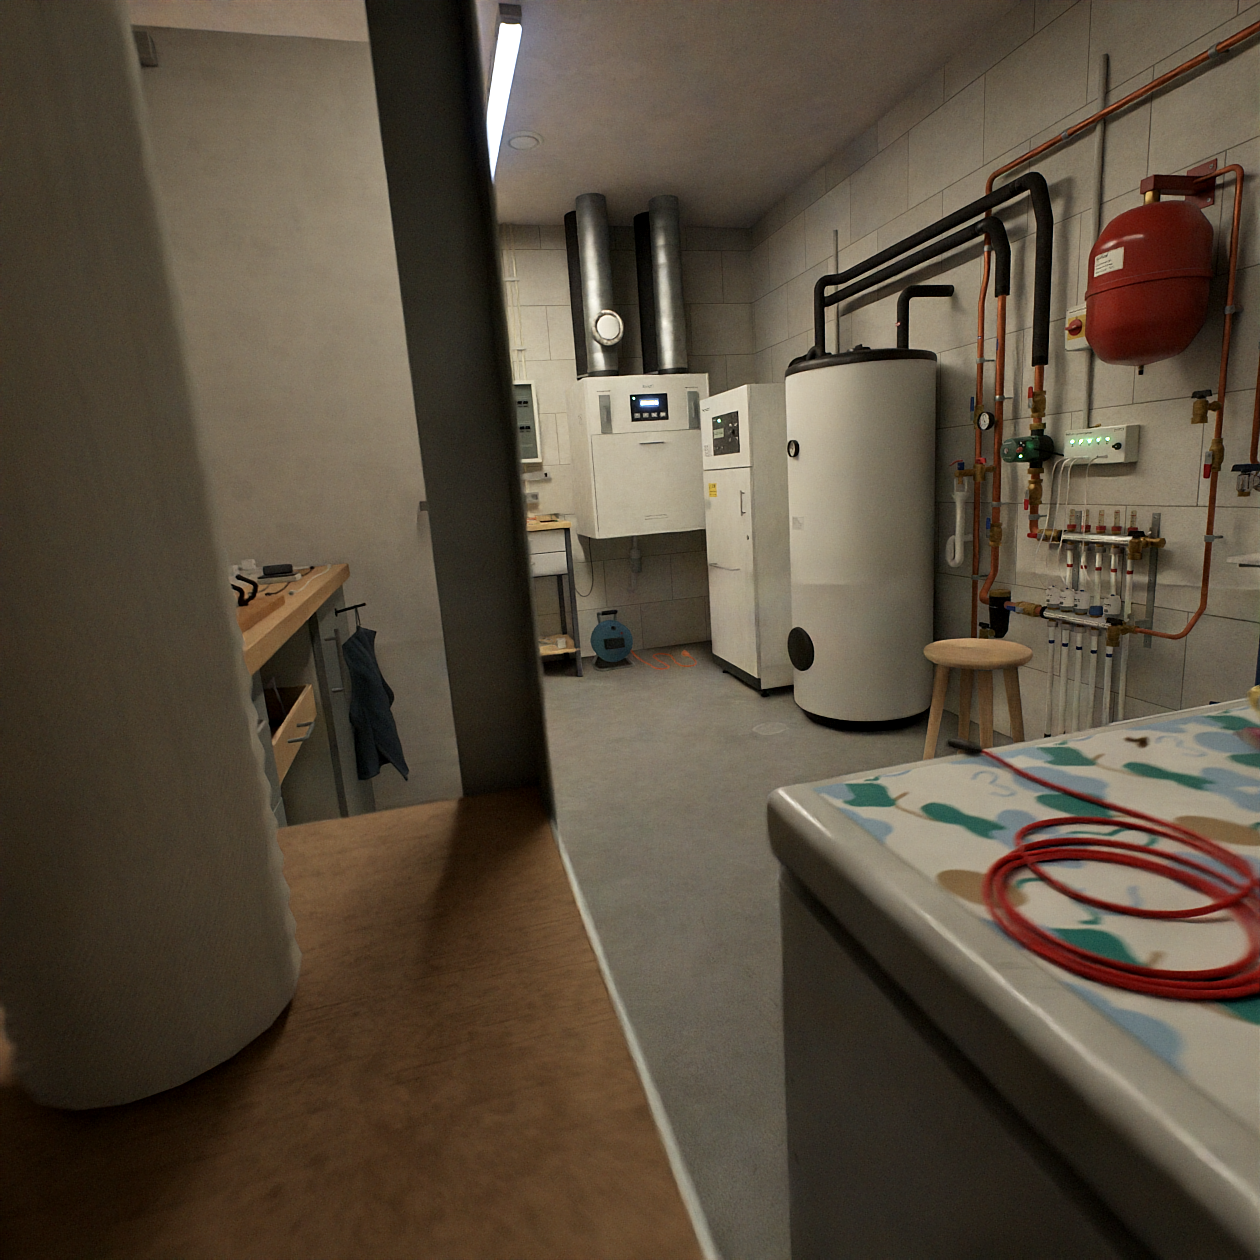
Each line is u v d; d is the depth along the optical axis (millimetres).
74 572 139
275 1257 127
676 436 4011
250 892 171
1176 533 2120
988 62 2572
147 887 153
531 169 3427
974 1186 361
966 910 391
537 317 4246
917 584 2893
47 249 132
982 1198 356
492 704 311
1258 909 373
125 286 143
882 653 2906
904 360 2699
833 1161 517
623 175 3570
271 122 2031
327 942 216
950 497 3025
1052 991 328
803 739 2992
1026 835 461
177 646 154
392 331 2201
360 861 263
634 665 4337
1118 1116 273
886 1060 429
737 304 4537
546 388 4329
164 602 152
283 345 2133
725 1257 1040
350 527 2266
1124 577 2298
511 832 277
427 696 2418
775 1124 1245
